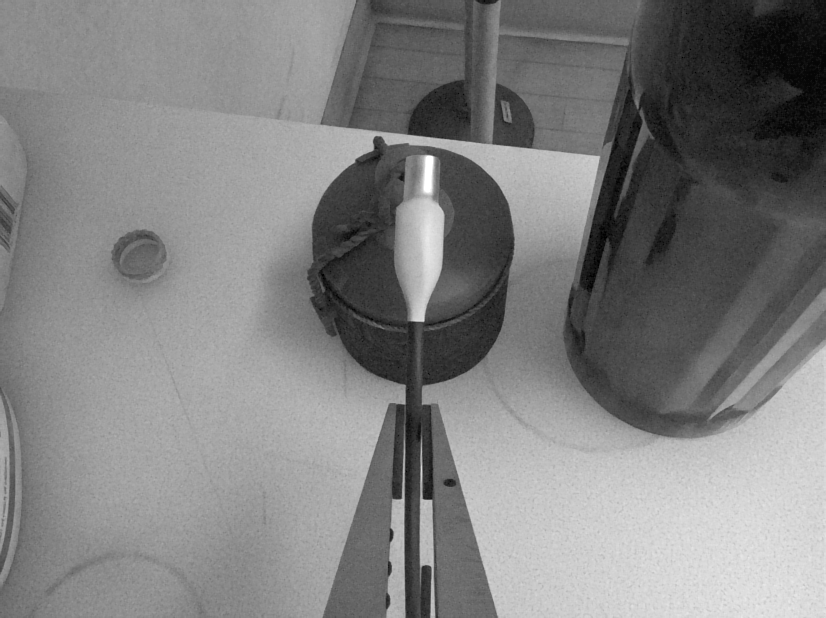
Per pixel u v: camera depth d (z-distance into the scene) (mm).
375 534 137
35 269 347
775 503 286
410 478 182
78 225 356
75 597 285
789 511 285
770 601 272
